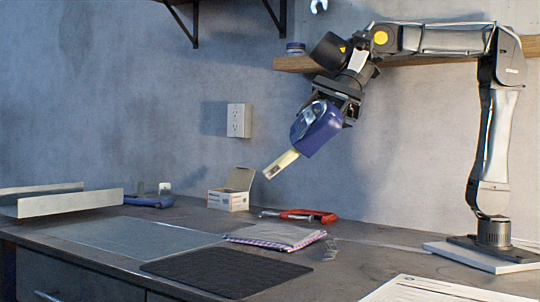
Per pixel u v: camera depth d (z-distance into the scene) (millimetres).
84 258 925
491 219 948
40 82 2417
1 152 2699
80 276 1026
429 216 1238
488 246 953
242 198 1473
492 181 943
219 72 1671
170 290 854
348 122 1372
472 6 1132
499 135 942
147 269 844
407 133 1268
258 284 774
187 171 1783
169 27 1821
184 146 1789
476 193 951
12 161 2622
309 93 1449
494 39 931
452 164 1199
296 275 825
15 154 2599
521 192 1107
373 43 906
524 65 918
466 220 1183
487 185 946
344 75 932
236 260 911
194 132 1755
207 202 1512
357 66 930
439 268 894
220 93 1671
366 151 1341
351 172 1371
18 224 1212
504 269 865
